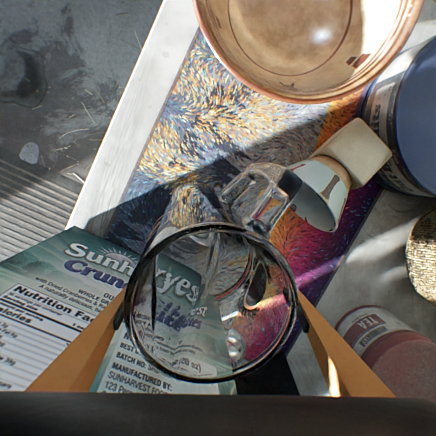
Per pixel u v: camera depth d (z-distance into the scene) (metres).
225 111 0.337
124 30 1.109
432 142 0.287
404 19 0.238
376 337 0.342
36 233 1.225
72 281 0.232
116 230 0.353
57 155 1.177
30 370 0.141
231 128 0.341
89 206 0.348
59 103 1.140
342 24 0.281
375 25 0.261
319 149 0.319
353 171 0.292
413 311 0.413
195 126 0.337
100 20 1.096
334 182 0.281
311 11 0.288
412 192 0.332
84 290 0.229
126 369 0.173
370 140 0.295
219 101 0.334
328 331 0.112
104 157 0.338
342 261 0.388
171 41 0.320
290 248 0.376
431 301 0.347
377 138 0.296
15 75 1.109
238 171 0.351
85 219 0.350
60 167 1.187
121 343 0.192
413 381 0.331
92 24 1.097
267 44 0.290
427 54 0.270
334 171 0.289
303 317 0.124
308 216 0.351
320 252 0.380
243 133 0.343
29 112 1.138
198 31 0.318
